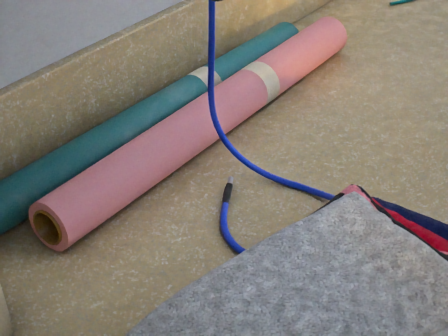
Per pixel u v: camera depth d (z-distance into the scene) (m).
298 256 0.556
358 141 0.838
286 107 0.917
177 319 0.523
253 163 0.808
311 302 0.515
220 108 0.834
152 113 0.840
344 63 1.021
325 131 0.861
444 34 1.095
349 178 0.773
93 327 0.592
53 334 0.585
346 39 1.039
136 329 0.528
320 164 0.800
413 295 0.514
